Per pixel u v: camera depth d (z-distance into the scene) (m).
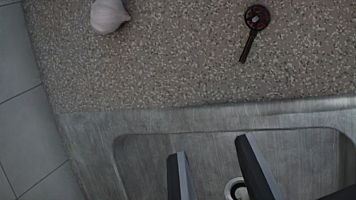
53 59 0.489
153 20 0.389
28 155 0.478
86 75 0.468
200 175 0.657
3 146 0.435
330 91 0.324
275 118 0.362
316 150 0.527
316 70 0.324
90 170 0.541
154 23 0.390
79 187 0.575
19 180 0.454
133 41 0.412
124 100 0.453
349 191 0.081
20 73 0.478
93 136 0.505
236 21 0.345
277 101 0.354
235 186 0.629
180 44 0.385
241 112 0.377
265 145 0.569
